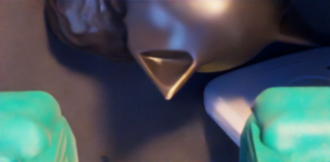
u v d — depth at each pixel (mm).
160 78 282
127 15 286
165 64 288
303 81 435
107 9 330
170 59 288
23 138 157
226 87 442
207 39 276
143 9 278
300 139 158
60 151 162
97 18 337
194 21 274
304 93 167
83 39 349
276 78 442
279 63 457
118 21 333
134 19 284
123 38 345
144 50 284
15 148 157
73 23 343
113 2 320
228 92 437
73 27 344
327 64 453
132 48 287
